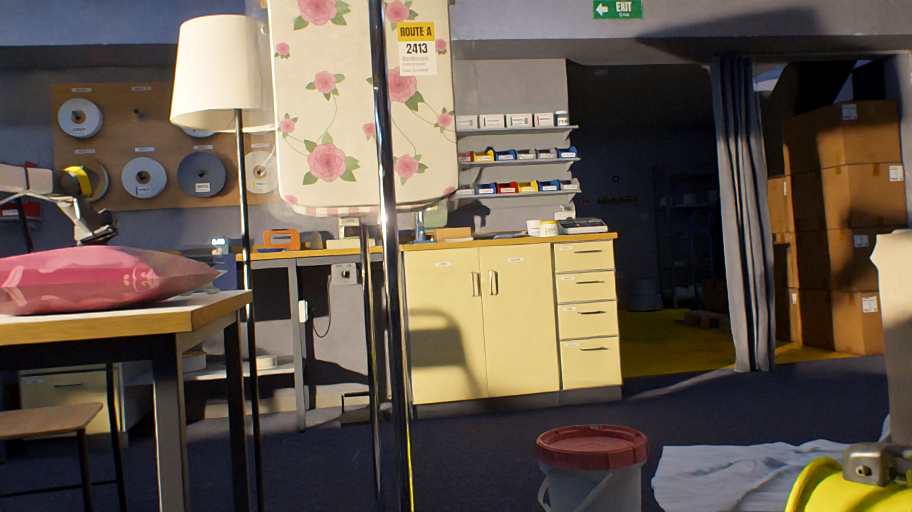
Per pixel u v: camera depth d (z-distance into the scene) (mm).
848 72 5702
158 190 4032
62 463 3332
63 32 3677
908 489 1252
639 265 9318
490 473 2788
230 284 3554
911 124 4889
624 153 9320
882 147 4946
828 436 3010
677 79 6832
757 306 4579
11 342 1031
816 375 4306
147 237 4117
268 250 3675
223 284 3549
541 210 4492
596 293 3878
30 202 3886
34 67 4036
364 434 3533
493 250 3793
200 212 4167
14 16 3641
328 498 2610
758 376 4384
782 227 5690
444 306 3745
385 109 1083
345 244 3988
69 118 3966
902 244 2230
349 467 2985
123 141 4080
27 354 1066
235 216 4197
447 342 3744
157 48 3829
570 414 3690
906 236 2213
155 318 1063
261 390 4199
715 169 9200
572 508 2076
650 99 7711
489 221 4437
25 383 3418
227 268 3553
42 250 4027
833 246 5072
